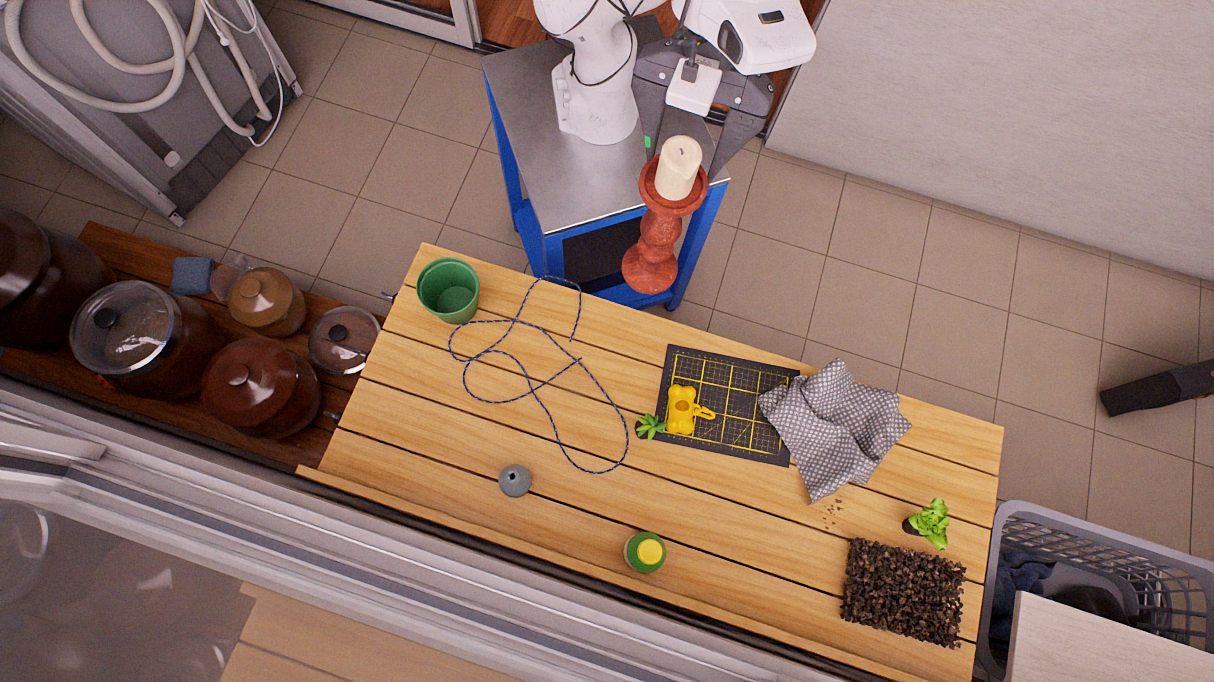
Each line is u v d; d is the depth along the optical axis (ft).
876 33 5.616
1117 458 6.480
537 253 6.362
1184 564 4.267
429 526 4.695
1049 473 6.407
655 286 2.890
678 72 1.764
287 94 7.287
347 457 3.608
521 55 4.666
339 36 7.647
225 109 6.535
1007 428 6.528
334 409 5.788
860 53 5.854
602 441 3.691
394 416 3.686
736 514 3.598
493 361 3.807
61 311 5.082
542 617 2.761
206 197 6.946
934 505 3.417
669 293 6.333
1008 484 6.357
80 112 5.287
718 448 3.698
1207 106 5.272
